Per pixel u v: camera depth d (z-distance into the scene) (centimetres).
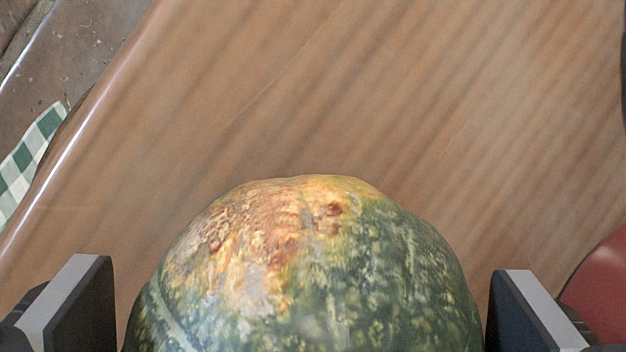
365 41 15.8
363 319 11.6
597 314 16.7
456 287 13.0
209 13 14.8
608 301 16.6
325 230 12.3
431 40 16.3
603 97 17.9
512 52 16.9
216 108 15.2
